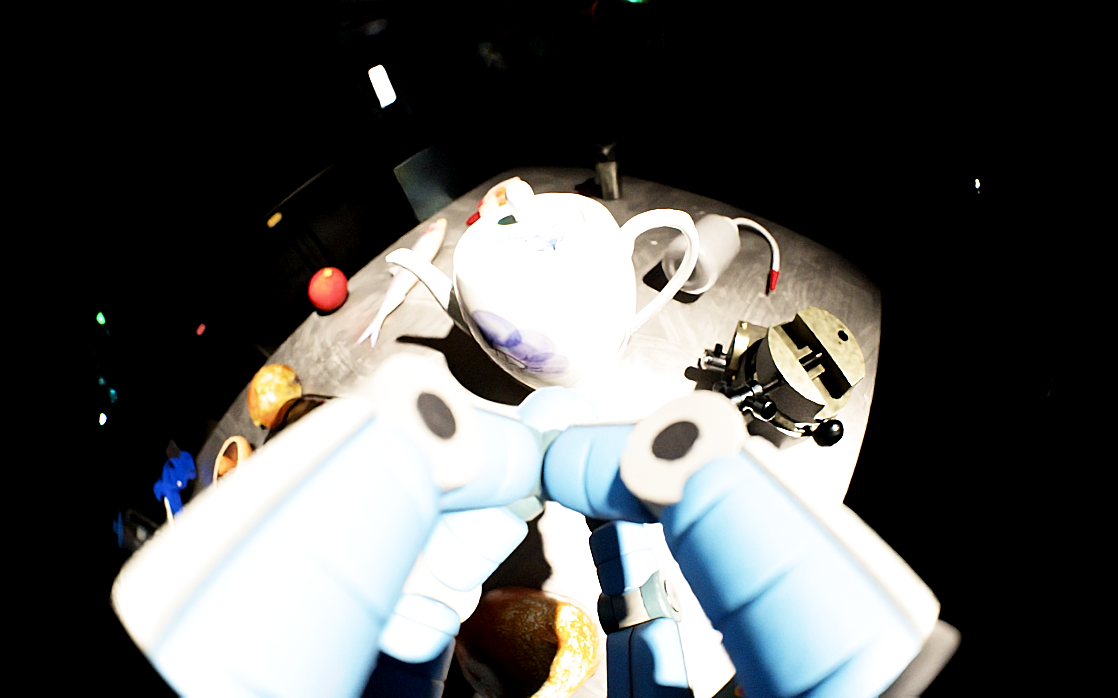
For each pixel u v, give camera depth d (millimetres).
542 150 2417
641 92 2510
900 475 629
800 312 175
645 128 2843
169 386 842
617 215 440
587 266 171
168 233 823
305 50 928
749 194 1856
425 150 4533
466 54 3400
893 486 624
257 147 1102
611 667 53
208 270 1079
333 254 1348
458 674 148
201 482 305
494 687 108
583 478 56
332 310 472
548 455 65
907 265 1154
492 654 119
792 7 1528
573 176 555
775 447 197
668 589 72
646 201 452
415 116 4091
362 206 1342
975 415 476
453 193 2786
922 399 731
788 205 1713
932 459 567
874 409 832
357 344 396
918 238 1249
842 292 273
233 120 860
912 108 1162
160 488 197
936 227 1252
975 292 764
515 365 213
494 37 2889
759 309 290
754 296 302
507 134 2284
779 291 297
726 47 2693
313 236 1178
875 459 724
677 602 71
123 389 692
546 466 64
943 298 913
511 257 180
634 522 50
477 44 3131
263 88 892
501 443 54
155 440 763
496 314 183
